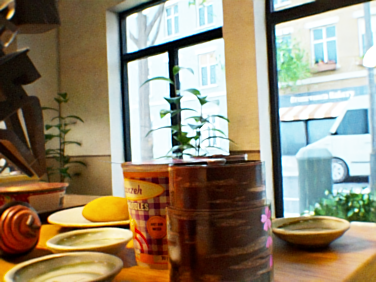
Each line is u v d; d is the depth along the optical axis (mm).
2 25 357
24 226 438
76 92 3715
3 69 295
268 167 2498
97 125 3510
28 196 688
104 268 354
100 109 3477
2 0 3482
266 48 2540
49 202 712
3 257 452
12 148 352
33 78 314
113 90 3436
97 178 3527
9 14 368
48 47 3823
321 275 348
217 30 2809
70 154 3803
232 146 2570
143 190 381
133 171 385
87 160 3621
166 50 3140
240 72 2517
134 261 419
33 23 370
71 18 3751
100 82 3469
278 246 454
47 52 3813
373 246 432
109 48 3419
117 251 421
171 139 3124
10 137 340
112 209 596
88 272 355
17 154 358
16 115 391
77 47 3692
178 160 438
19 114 3574
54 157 3742
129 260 423
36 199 695
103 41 3431
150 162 412
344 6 2243
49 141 3796
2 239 433
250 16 2459
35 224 451
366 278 374
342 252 416
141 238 391
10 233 432
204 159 425
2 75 294
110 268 348
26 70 309
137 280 357
